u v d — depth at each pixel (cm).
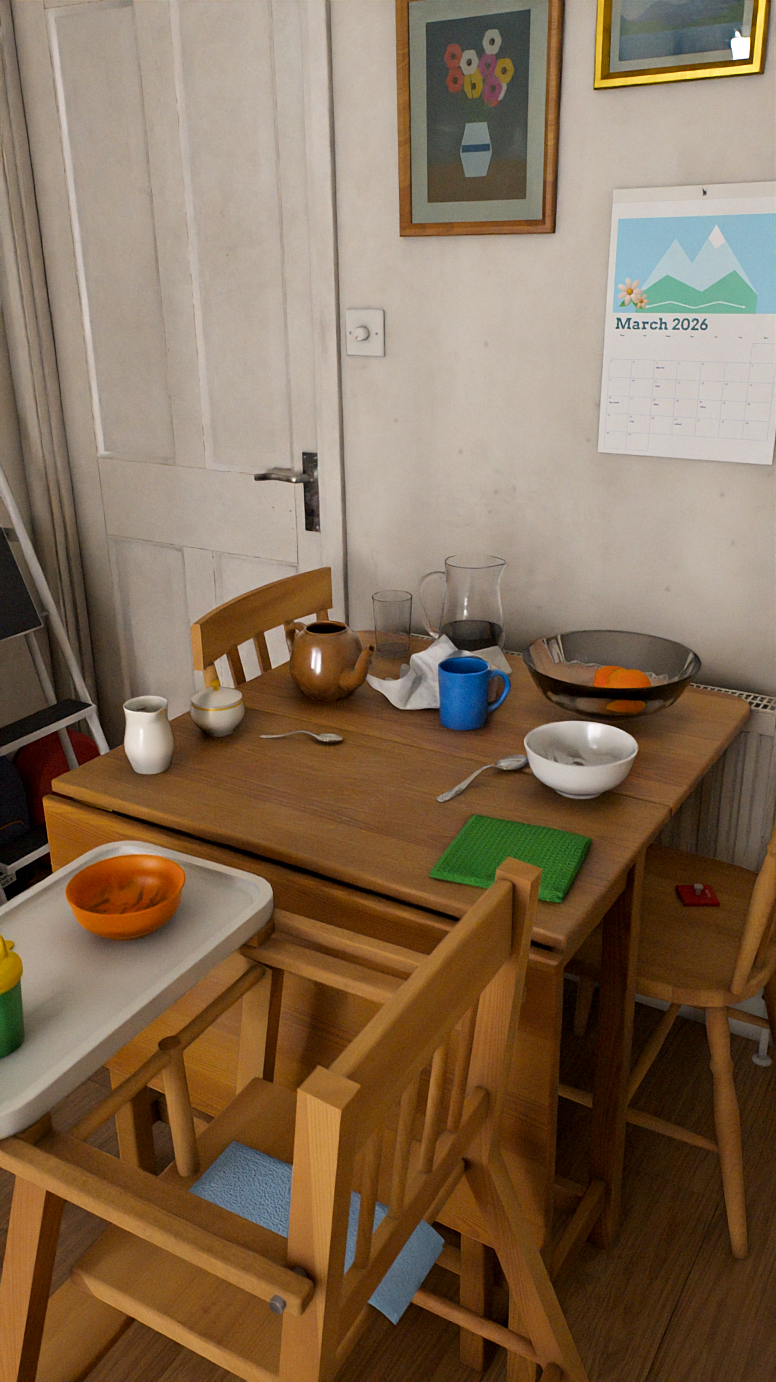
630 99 180.8
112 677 298.4
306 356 234.9
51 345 269.6
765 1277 172.9
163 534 272.2
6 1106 99.5
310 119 208.9
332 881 152.7
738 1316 166.9
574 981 241.0
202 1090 165.4
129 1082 112.0
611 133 183.8
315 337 223.6
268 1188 118.5
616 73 179.5
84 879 129.0
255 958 129.6
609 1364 160.1
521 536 215.3
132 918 121.1
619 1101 166.6
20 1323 108.7
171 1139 200.7
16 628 256.3
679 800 155.7
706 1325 165.6
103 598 290.4
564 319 197.5
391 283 212.5
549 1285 130.7
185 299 246.4
